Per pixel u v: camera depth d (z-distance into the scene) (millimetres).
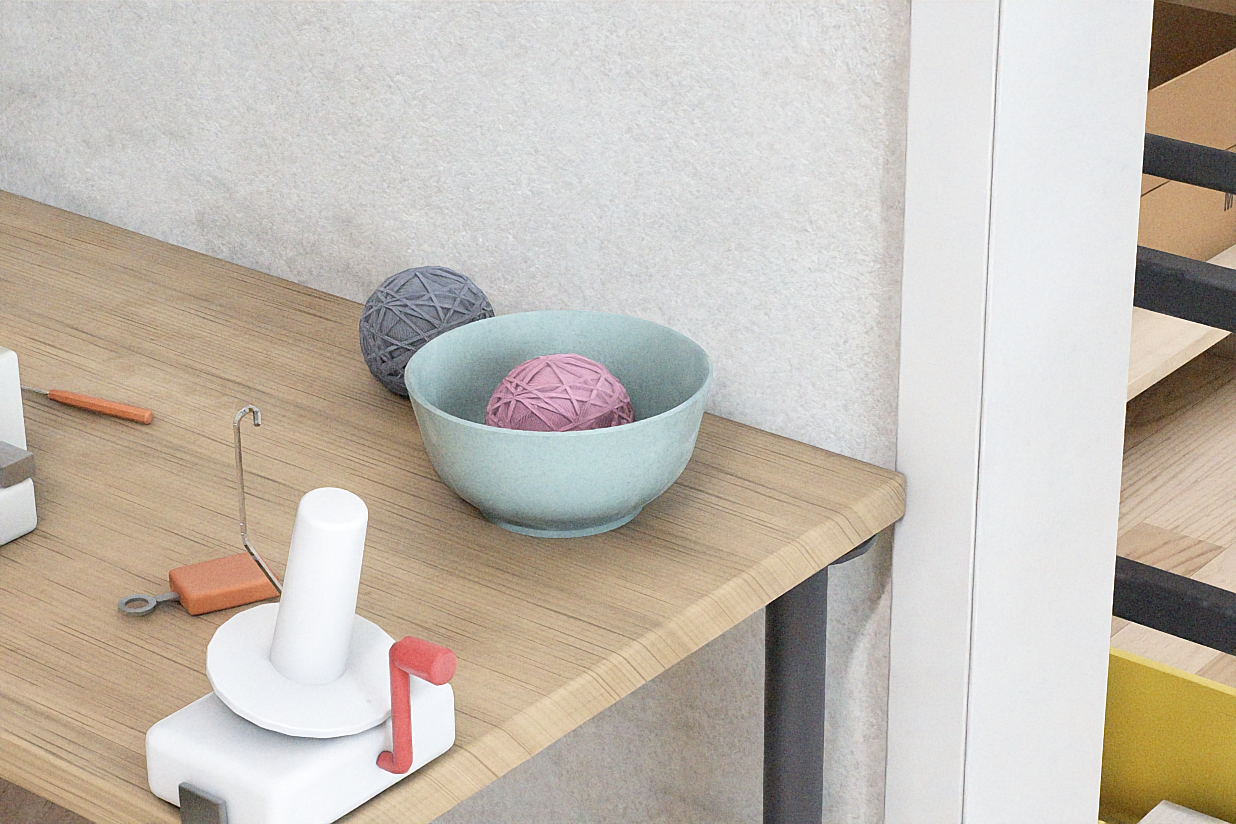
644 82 1533
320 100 1690
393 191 1677
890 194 1458
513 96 1595
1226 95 3100
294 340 1655
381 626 1353
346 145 1689
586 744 1732
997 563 1502
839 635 1578
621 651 1331
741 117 1501
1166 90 2977
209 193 1777
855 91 1450
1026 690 1566
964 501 1478
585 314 1504
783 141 1489
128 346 1649
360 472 1500
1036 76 1406
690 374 1466
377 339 1551
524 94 1589
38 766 1259
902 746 1560
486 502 1411
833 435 1534
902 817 1577
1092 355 1527
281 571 1403
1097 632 1617
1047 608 1561
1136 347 2989
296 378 1607
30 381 1606
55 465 1510
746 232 1524
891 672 1547
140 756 1252
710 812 1686
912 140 1424
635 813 1725
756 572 1403
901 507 1497
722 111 1507
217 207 1777
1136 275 2002
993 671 1529
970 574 1492
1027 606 1541
